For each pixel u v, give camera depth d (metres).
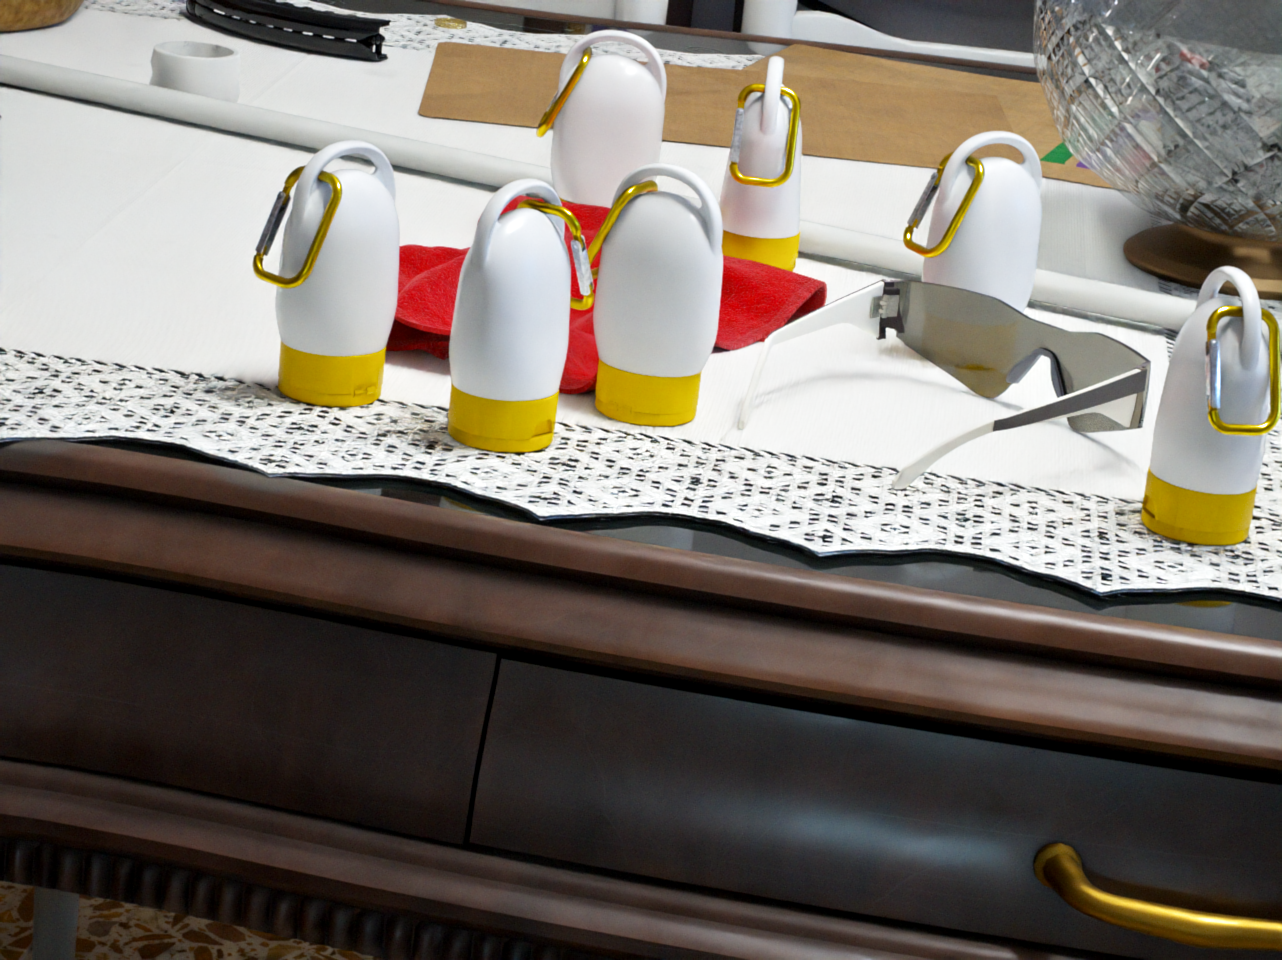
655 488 1.221
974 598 1.139
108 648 1.190
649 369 1.284
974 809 1.136
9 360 1.287
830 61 2.050
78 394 1.253
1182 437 1.212
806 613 1.140
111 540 1.180
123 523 1.184
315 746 1.173
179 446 1.206
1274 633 1.143
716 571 1.145
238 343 1.342
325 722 1.173
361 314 1.266
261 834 1.174
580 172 1.538
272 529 1.178
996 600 1.139
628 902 1.149
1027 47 4.121
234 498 1.178
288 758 1.176
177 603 1.189
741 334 1.423
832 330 1.456
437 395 1.302
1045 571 1.171
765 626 1.143
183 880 1.186
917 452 1.297
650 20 2.222
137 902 1.190
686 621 1.146
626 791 1.152
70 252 1.448
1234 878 1.126
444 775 1.163
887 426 1.326
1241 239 1.608
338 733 1.172
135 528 1.182
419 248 1.409
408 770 1.166
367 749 1.169
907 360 1.422
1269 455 1.343
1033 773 1.136
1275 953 1.125
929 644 1.137
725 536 1.180
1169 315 1.500
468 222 1.573
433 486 1.199
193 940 2.593
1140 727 1.116
